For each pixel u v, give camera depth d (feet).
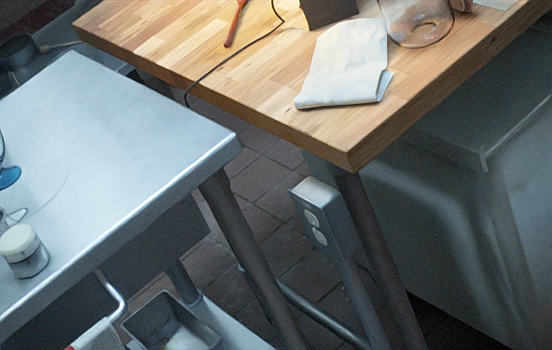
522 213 6.134
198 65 6.049
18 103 6.590
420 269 7.426
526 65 6.217
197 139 5.518
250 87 5.661
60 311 5.373
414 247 7.256
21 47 12.489
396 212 7.106
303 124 5.218
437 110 6.191
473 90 6.215
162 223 5.587
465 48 5.226
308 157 7.668
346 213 5.334
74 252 5.138
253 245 5.900
